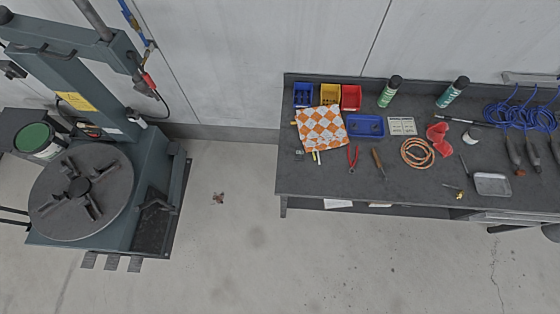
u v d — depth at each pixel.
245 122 2.090
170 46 1.404
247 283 1.947
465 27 1.170
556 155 1.364
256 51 1.392
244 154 2.384
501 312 1.864
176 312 1.871
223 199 2.211
